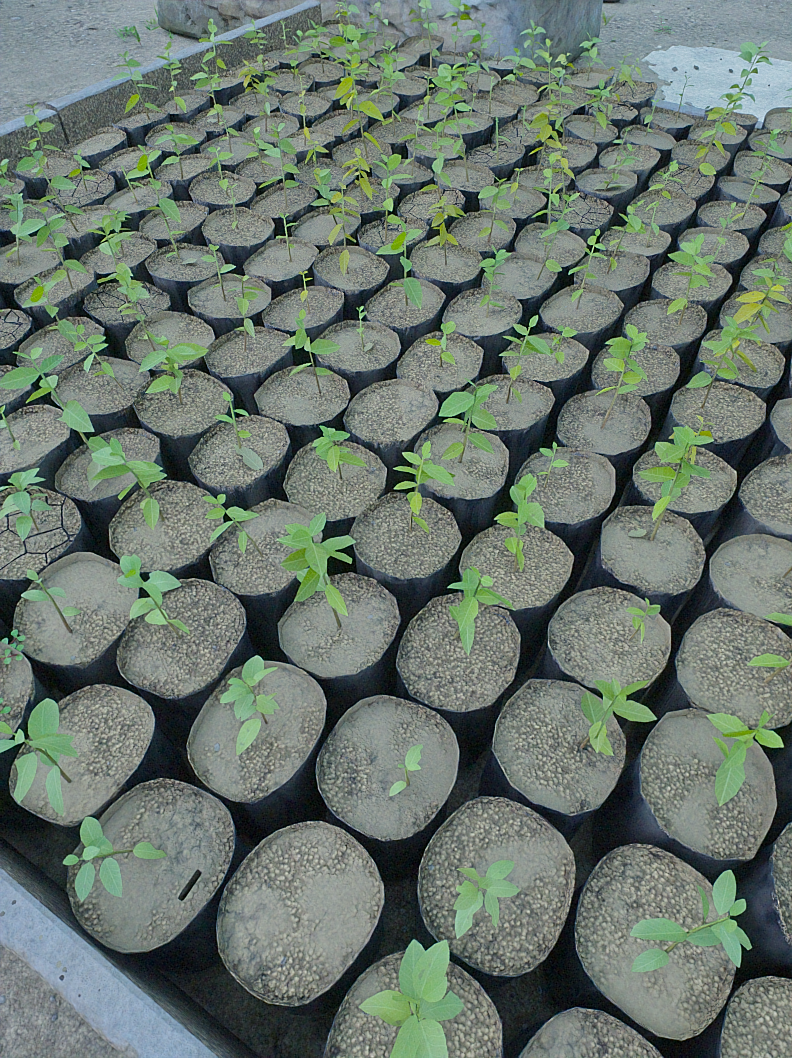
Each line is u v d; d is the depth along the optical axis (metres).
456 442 0.862
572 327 1.034
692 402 0.917
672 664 0.722
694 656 0.684
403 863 0.641
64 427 0.866
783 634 0.683
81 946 0.485
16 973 0.656
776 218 1.267
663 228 1.233
